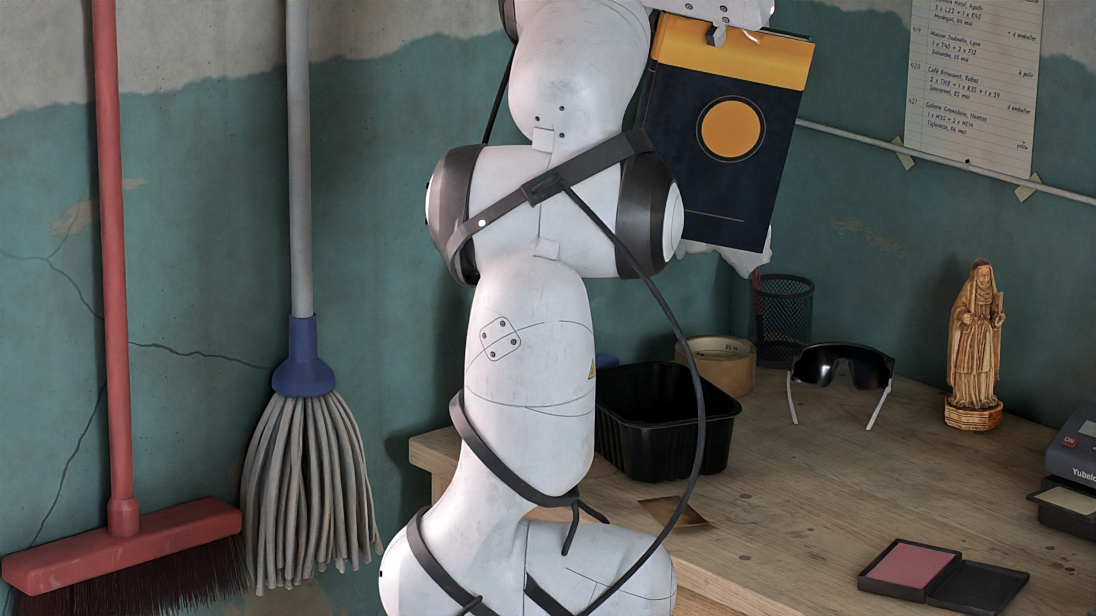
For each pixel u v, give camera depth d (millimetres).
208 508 2929
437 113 3066
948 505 2892
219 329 2931
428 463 3027
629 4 2326
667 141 2807
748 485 2934
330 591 3140
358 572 3162
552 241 2237
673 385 3079
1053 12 3006
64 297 2783
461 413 2253
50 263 2761
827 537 2802
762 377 3265
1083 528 2799
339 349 3055
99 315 2819
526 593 2283
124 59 2760
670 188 2253
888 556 2723
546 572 2286
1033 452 3045
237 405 2975
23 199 2720
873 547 2780
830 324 3363
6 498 2797
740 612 2689
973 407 3106
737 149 2814
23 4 2663
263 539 2963
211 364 2936
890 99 3213
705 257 3434
